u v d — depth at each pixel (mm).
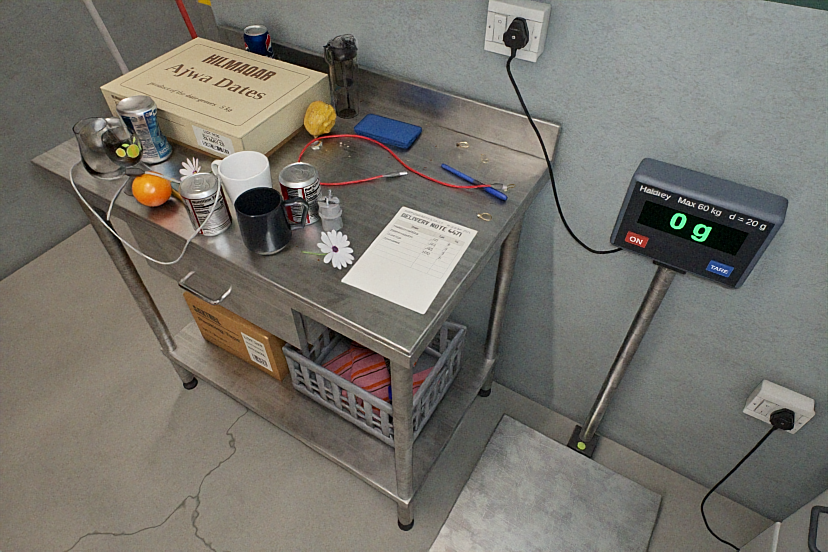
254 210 917
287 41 1287
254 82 1147
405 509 1325
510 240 1212
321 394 1400
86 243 2190
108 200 1014
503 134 1105
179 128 1086
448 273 877
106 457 1573
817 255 943
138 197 963
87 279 2054
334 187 1035
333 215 921
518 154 1104
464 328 1378
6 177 1930
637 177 909
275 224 864
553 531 1358
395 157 1097
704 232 903
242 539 1416
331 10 1163
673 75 883
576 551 1326
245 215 841
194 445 1595
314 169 924
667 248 960
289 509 1467
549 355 1502
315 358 1506
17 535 1431
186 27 2308
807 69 785
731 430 1313
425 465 1340
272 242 881
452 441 1596
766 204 850
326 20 1186
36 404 1693
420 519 1446
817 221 908
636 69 907
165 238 983
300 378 1416
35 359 1808
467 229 949
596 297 1274
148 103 1035
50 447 1596
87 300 1983
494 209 987
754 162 901
